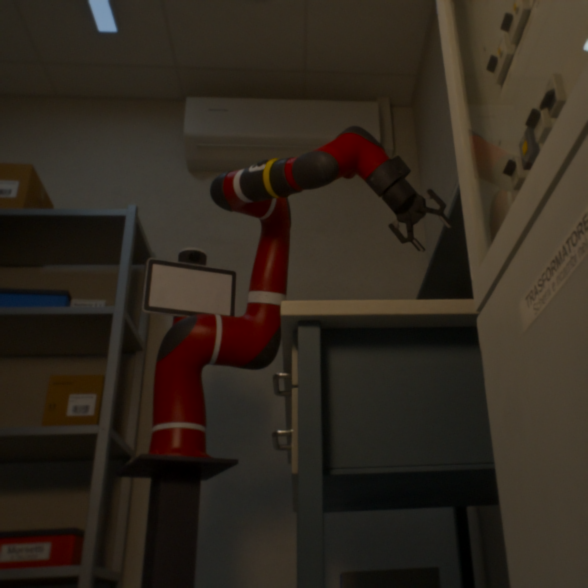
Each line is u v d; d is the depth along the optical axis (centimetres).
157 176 324.8
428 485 130.0
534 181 80.0
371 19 305.6
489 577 217.1
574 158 68.5
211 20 301.2
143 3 291.0
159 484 169.0
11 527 250.9
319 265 312.4
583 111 66.4
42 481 259.1
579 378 67.3
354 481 121.8
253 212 191.9
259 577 252.0
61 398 238.4
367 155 164.1
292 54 321.9
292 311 121.5
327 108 327.6
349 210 327.3
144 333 282.6
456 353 127.5
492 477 126.0
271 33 309.7
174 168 327.8
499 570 206.5
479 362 127.2
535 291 79.5
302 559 105.3
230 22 302.8
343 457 116.8
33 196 277.5
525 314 82.9
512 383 88.0
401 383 123.8
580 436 67.0
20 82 328.5
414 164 343.5
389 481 123.8
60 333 258.7
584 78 66.1
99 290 295.9
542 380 77.3
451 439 120.1
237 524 259.4
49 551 217.6
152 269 194.0
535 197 79.6
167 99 344.2
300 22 304.9
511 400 88.4
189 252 200.3
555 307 73.5
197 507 170.5
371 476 118.4
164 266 196.0
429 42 315.1
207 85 337.3
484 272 101.1
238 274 306.2
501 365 92.7
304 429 114.3
